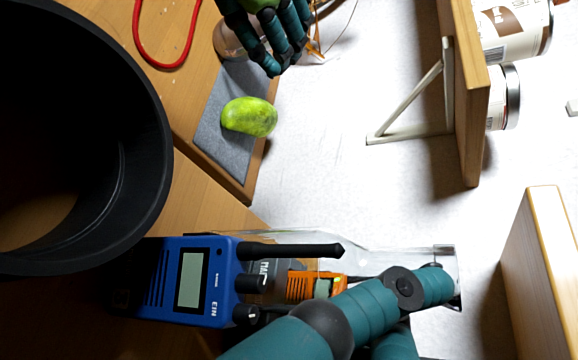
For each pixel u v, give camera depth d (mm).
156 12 434
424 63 632
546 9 399
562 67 507
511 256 332
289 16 288
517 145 474
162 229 287
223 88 560
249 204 636
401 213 496
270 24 278
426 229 468
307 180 606
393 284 109
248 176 614
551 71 511
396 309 103
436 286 116
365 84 671
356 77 693
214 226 355
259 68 687
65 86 194
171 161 194
